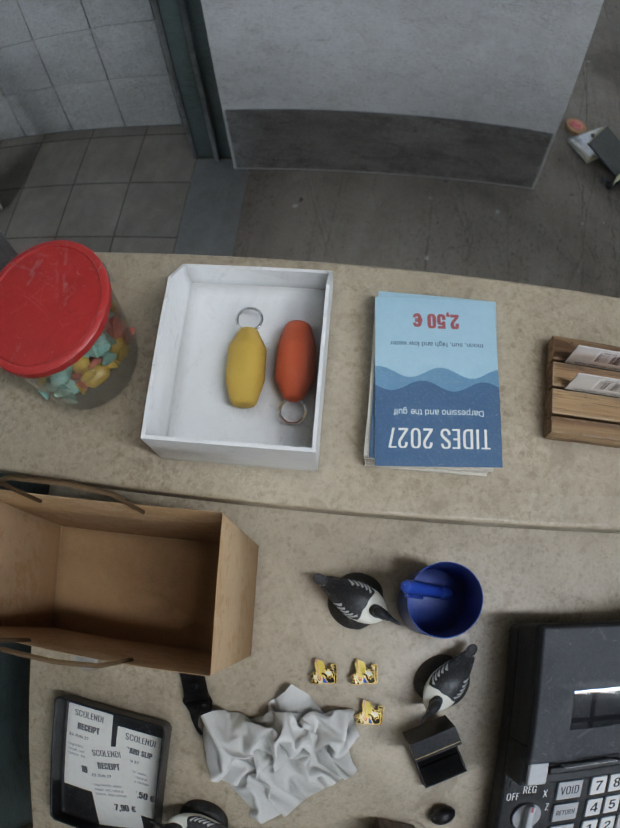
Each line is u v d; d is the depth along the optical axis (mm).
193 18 1355
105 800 622
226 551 503
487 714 654
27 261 502
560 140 1967
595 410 557
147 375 598
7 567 578
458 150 1750
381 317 577
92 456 577
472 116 1601
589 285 1809
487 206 1885
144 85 1791
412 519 571
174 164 1940
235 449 517
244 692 667
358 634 683
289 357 561
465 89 1500
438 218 1873
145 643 679
